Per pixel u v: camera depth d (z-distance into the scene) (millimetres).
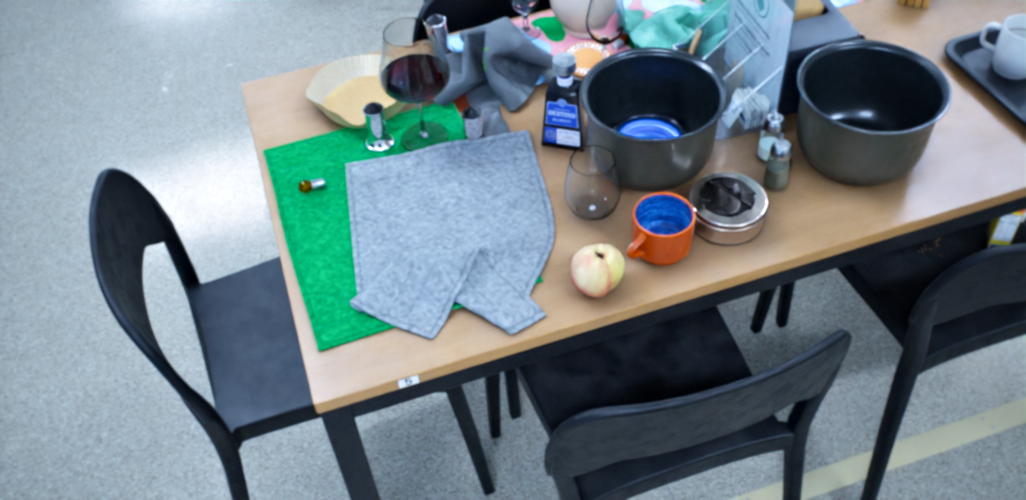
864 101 1762
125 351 2435
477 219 1643
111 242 1648
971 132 1738
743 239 1578
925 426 2178
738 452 1661
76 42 3355
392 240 1620
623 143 1583
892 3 2014
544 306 1519
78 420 2303
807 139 1647
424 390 1495
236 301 1929
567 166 1731
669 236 1504
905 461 2120
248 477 2177
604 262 1478
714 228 1561
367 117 1732
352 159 1767
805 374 1410
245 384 1791
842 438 2168
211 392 2338
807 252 1567
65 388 2368
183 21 3409
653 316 1559
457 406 1849
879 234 1593
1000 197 1636
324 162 1765
